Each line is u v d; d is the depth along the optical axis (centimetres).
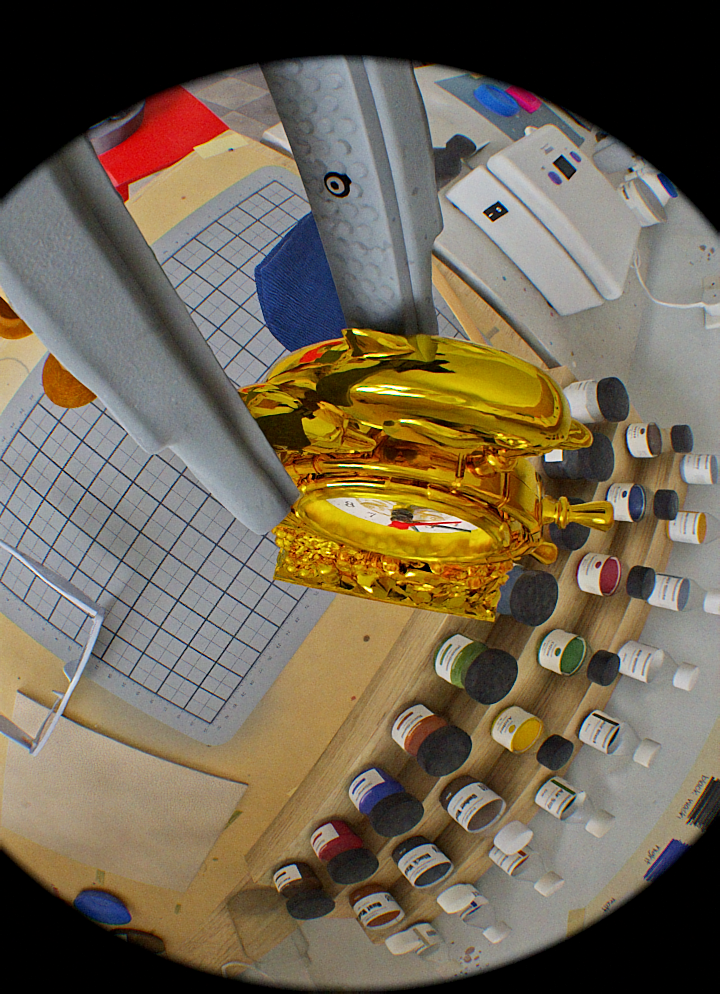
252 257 29.5
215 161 26.9
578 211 30.2
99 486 27.2
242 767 32.9
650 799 22.3
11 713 24.9
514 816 27.9
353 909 26.2
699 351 39.7
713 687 23.4
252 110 100.8
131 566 28.5
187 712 30.6
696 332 41.0
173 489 29.3
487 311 38.5
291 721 34.2
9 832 23.3
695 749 21.6
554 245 33.0
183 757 30.9
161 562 29.4
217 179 27.4
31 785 24.8
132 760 28.8
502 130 38.9
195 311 28.5
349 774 31.7
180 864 30.5
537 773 27.9
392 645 37.1
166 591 29.6
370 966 27.2
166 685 29.9
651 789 22.9
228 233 28.5
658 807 21.1
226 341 29.6
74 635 27.0
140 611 29.0
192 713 30.8
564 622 33.0
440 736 27.5
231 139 26.9
